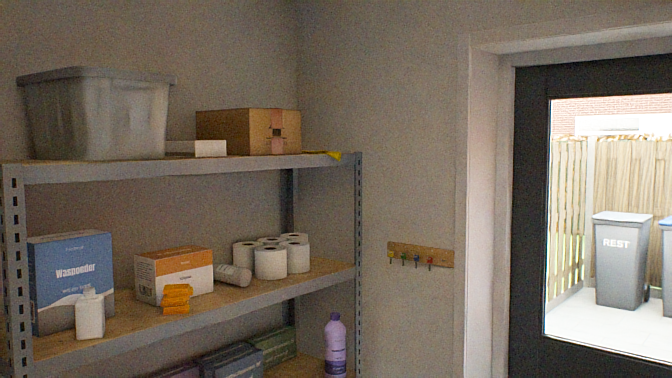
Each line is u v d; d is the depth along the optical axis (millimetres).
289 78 2256
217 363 1868
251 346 2020
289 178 2243
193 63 1893
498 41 1688
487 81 1865
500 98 1926
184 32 1859
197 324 1467
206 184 1962
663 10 1395
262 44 2132
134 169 1302
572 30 1543
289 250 1892
